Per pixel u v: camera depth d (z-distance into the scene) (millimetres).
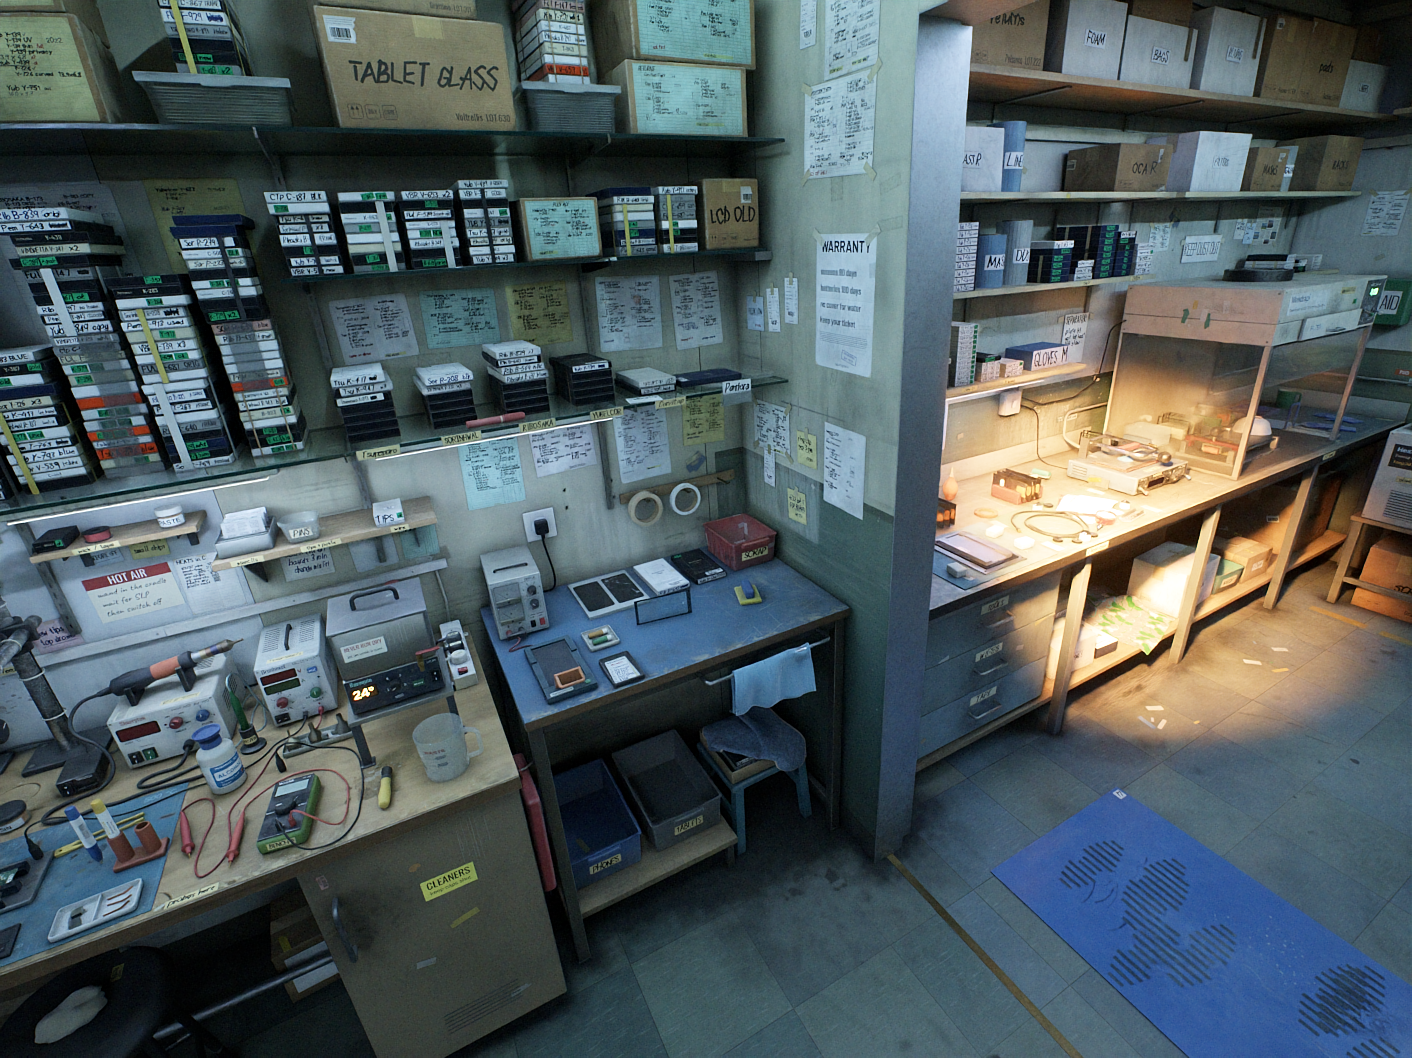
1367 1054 1398
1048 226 2414
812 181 1477
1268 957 1603
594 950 1712
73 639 1379
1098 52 1904
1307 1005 1501
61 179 1159
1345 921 1678
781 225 1619
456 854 1273
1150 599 2814
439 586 1735
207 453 1207
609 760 2200
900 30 1167
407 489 1619
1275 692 2514
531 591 1614
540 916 1429
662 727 2267
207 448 1206
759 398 1905
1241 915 1705
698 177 1726
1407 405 3057
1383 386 3121
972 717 2093
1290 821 1969
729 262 1846
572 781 2002
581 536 1891
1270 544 3233
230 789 1254
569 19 1262
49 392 1088
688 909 1809
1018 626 2090
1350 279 2462
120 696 1455
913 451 1451
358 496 1569
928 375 1401
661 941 1727
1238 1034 1452
